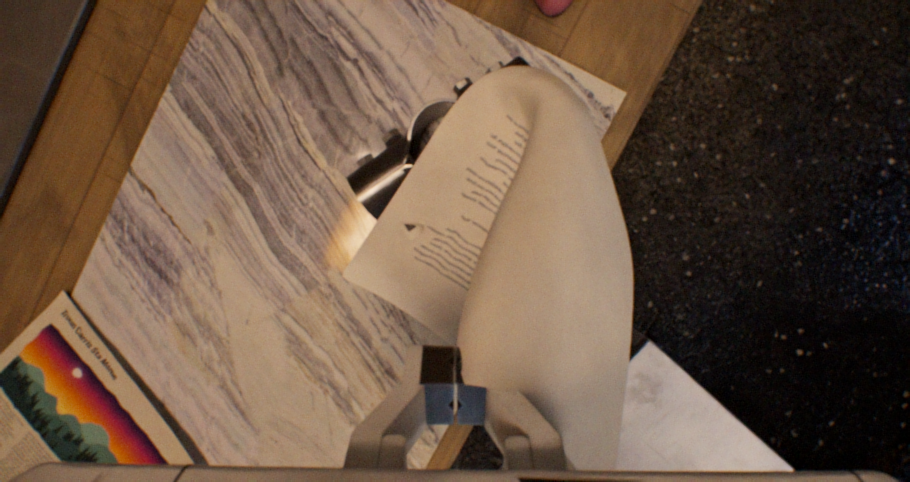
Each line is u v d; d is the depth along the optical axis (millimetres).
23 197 346
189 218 337
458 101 277
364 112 326
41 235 346
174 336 342
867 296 1179
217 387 342
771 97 1169
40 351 348
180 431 345
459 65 321
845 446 1199
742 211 1186
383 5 322
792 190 1177
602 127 318
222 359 341
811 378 1196
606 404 160
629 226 1204
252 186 333
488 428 134
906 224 1165
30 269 348
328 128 328
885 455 1194
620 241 218
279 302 336
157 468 98
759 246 1188
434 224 301
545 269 157
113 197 342
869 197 1167
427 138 325
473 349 133
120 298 343
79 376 347
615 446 157
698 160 1187
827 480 94
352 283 333
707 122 1181
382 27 323
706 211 1192
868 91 1155
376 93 325
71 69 339
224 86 331
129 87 337
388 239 307
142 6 334
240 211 335
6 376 351
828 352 1191
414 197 289
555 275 158
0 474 355
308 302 335
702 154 1186
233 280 337
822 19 1154
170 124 335
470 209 295
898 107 1153
